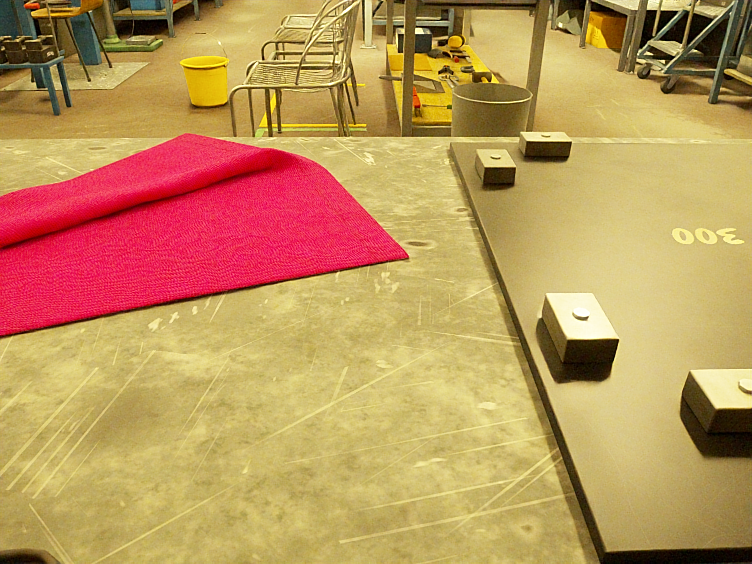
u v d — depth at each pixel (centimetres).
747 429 24.7
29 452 24.8
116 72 457.2
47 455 24.7
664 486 22.5
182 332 32.1
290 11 739.7
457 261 38.7
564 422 25.4
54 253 38.9
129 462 24.5
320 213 44.1
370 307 34.2
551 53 526.0
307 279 36.7
